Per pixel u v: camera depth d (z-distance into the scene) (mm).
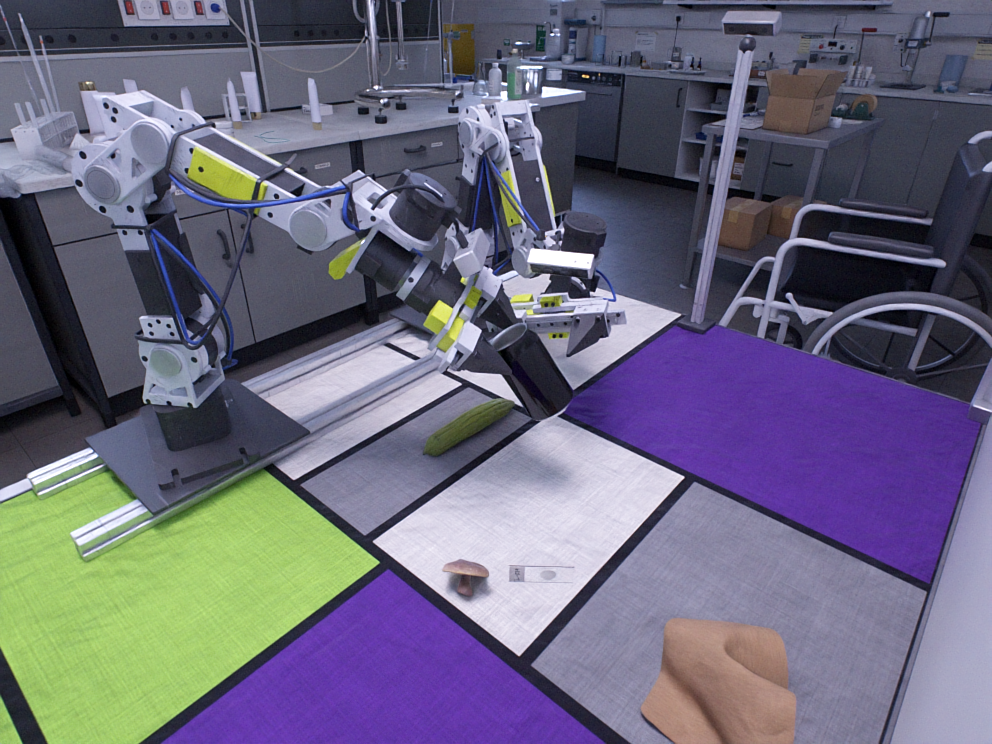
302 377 1097
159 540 773
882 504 841
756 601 701
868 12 4534
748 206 3308
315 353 1131
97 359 2137
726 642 578
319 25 3067
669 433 977
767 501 844
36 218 1873
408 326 1267
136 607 687
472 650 645
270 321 2592
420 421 1000
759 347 1229
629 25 5772
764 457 927
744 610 690
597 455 928
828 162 4442
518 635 661
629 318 1339
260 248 2448
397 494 850
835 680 619
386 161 2757
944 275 1871
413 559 750
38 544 766
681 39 5544
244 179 666
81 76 2425
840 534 792
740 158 5074
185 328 767
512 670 626
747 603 699
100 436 899
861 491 863
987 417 1000
